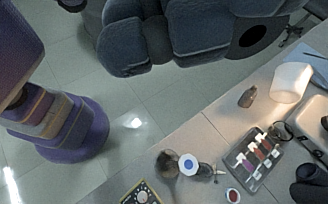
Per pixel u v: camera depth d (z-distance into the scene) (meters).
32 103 0.627
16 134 0.780
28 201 1.027
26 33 0.429
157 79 1.531
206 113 0.479
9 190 1.045
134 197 0.350
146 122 1.329
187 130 0.450
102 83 1.462
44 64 1.502
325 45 0.664
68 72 1.485
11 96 0.446
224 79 1.597
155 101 1.424
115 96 1.413
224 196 0.384
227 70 1.653
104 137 1.167
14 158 1.131
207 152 0.427
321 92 0.551
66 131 0.812
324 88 0.547
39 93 0.648
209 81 1.571
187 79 1.560
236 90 0.525
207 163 0.415
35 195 1.045
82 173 1.124
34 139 0.776
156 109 1.390
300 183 0.394
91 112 1.062
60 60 1.537
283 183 0.408
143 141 1.258
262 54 1.799
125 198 0.350
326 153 0.412
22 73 0.457
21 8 1.812
